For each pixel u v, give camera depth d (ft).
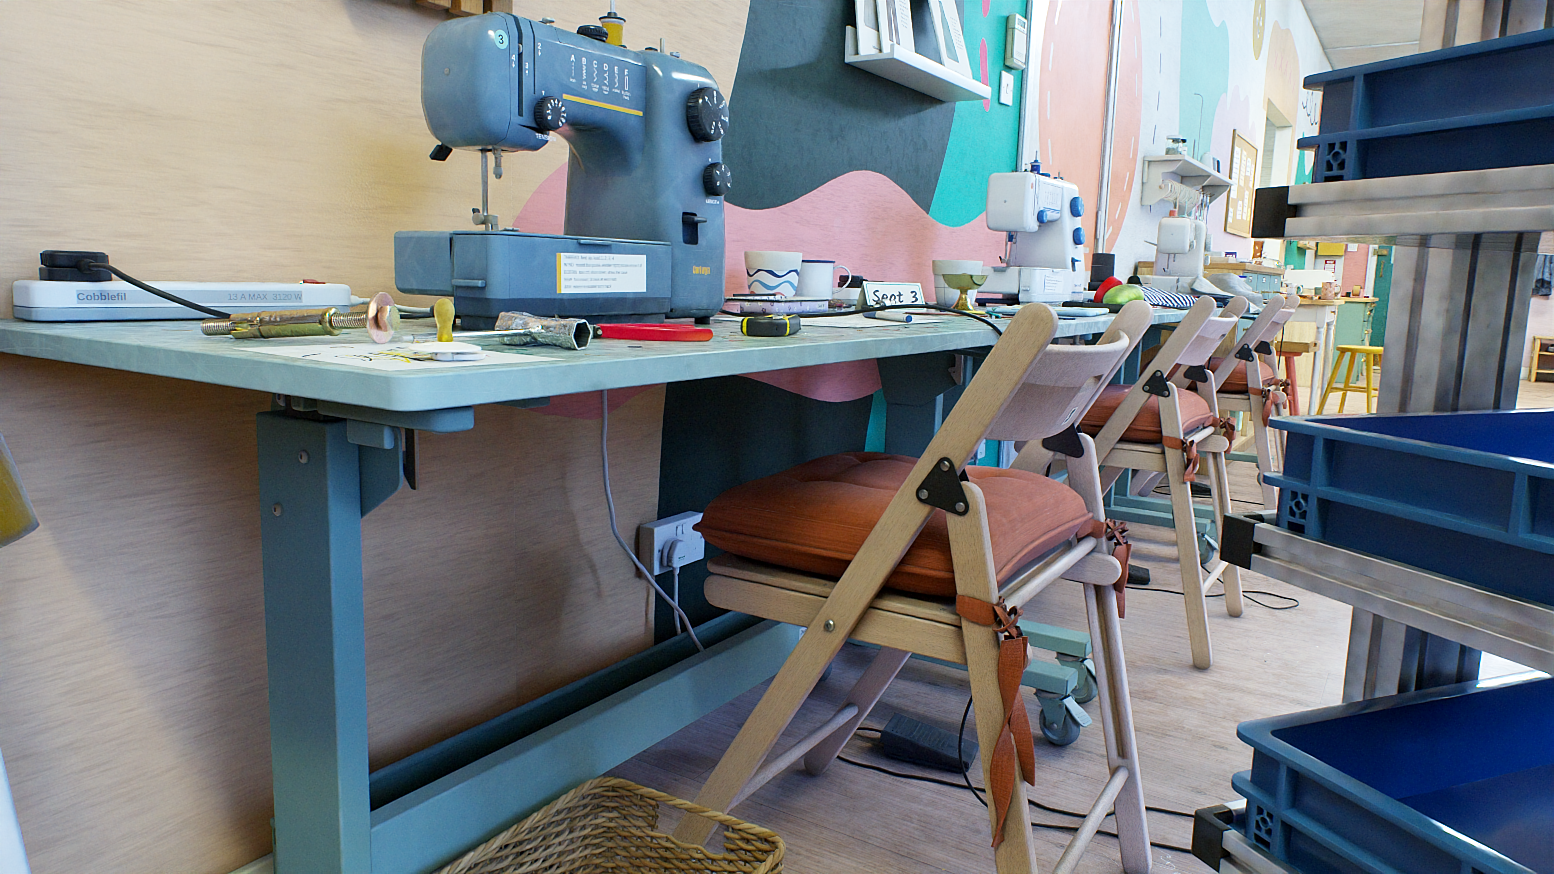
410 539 4.287
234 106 3.482
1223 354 14.079
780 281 5.737
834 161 7.221
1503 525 1.527
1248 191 22.014
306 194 3.735
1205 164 16.607
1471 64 1.552
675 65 3.519
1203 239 11.771
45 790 3.210
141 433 3.340
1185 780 5.495
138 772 3.446
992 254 9.950
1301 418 1.896
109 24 3.136
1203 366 8.215
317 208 3.777
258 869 3.803
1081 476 4.497
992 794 3.377
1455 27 2.088
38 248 3.039
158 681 3.470
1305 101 28.824
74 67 3.069
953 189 9.005
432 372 1.843
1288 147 27.254
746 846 3.645
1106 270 11.711
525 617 5.130
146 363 2.241
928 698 6.465
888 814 5.056
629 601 5.811
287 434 2.778
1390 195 1.609
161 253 3.333
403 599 4.289
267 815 3.865
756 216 6.476
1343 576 1.732
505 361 2.086
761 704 3.838
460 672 4.594
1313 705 6.538
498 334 2.339
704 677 4.662
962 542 3.340
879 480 4.138
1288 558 1.834
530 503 5.076
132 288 2.957
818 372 7.344
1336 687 6.846
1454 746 2.192
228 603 3.649
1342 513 1.778
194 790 3.616
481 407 4.535
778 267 5.705
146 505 3.377
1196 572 7.030
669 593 6.122
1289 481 1.840
